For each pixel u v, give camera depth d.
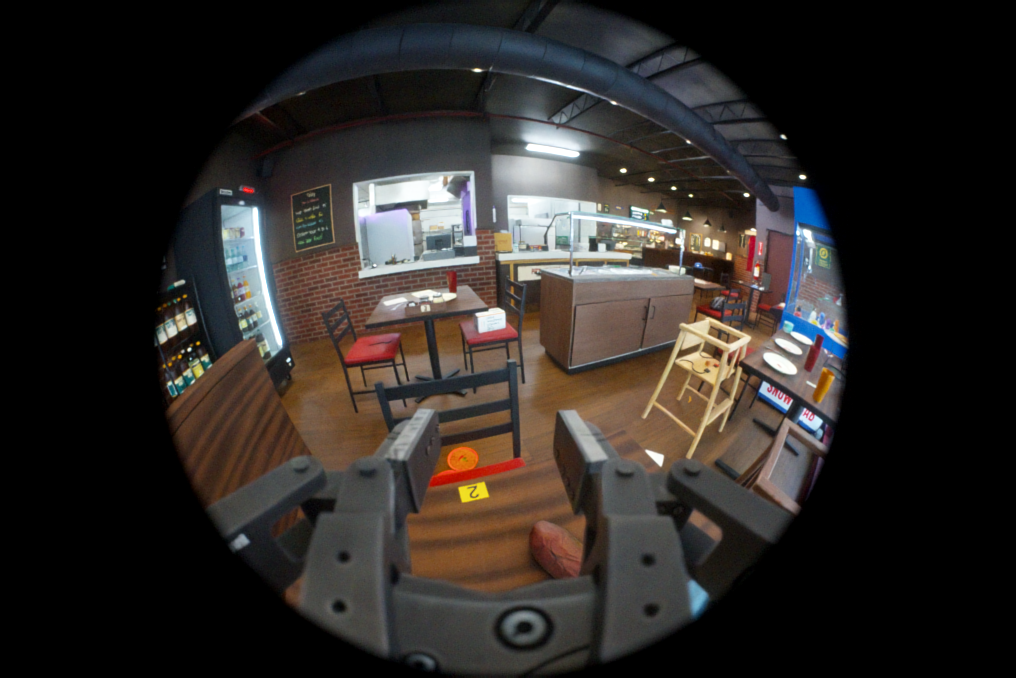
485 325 1.838
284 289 2.601
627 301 1.933
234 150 1.047
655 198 6.845
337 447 1.308
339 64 0.577
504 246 3.626
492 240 3.325
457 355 2.539
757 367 0.664
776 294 3.113
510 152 4.431
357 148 2.258
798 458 0.687
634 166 4.543
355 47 0.515
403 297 1.864
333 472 0.050
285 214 2.239
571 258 1.749
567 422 0.081
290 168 1.996
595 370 2.157
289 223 2.314
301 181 2.150
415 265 2.955
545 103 2.273
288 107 1.138
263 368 0.522
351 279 2.922
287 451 0.544
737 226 5.060
